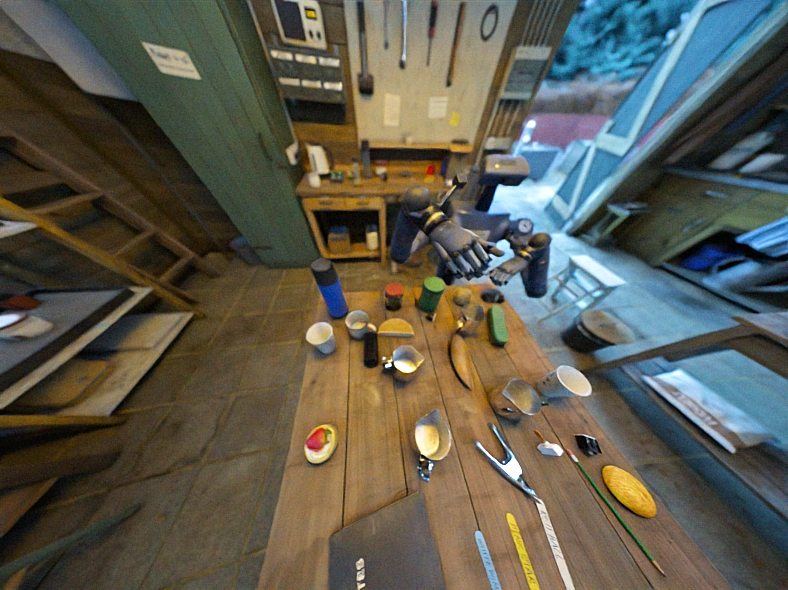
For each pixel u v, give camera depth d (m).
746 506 1.051
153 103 1.077
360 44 1.217
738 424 0.978
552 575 0.369
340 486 0.420
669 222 2.260
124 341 1.257
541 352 0.668
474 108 1.523
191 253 1.694
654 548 0.403
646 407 1.306
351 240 2.236
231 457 1.022
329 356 0.617
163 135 1.431
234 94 1.073
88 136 1.412
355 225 2.173
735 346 0.855
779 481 0.922
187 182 1.652
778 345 0.787
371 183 1.556
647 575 0.383
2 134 1.078
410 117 1.501
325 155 1.625
